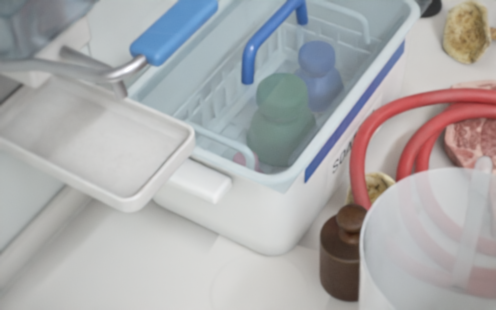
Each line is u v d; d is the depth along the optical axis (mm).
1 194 660
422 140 759
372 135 740
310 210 715
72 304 685
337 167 737
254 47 683
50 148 603
